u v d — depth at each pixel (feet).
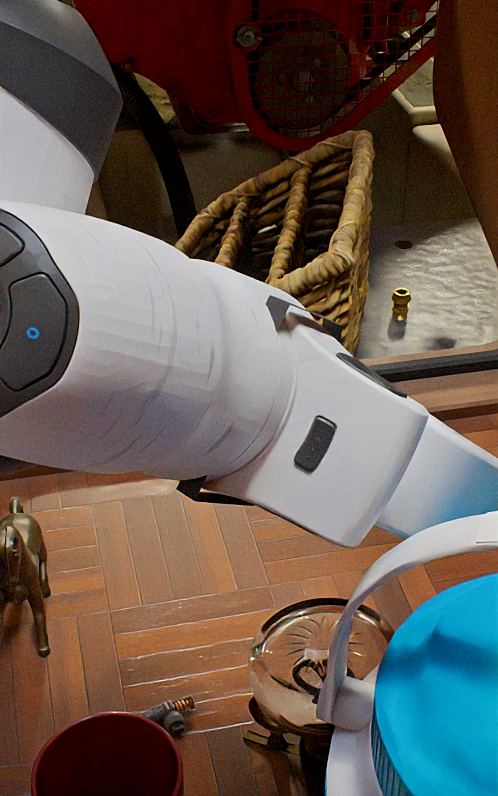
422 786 1.423
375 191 7.803
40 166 1.407
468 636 1.546
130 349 1.186
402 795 1.450
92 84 1.433
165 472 1.467
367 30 6.602
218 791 2.382
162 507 3.090
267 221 4.933
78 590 2.839
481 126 4.191
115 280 1.179
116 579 2.871
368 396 1.469
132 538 2.991
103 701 2.565
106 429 1.216
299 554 2.950
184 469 1.456
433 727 1.451
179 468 1.452
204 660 2.664
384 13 6.523
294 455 1.490
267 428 1.466
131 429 1.244
